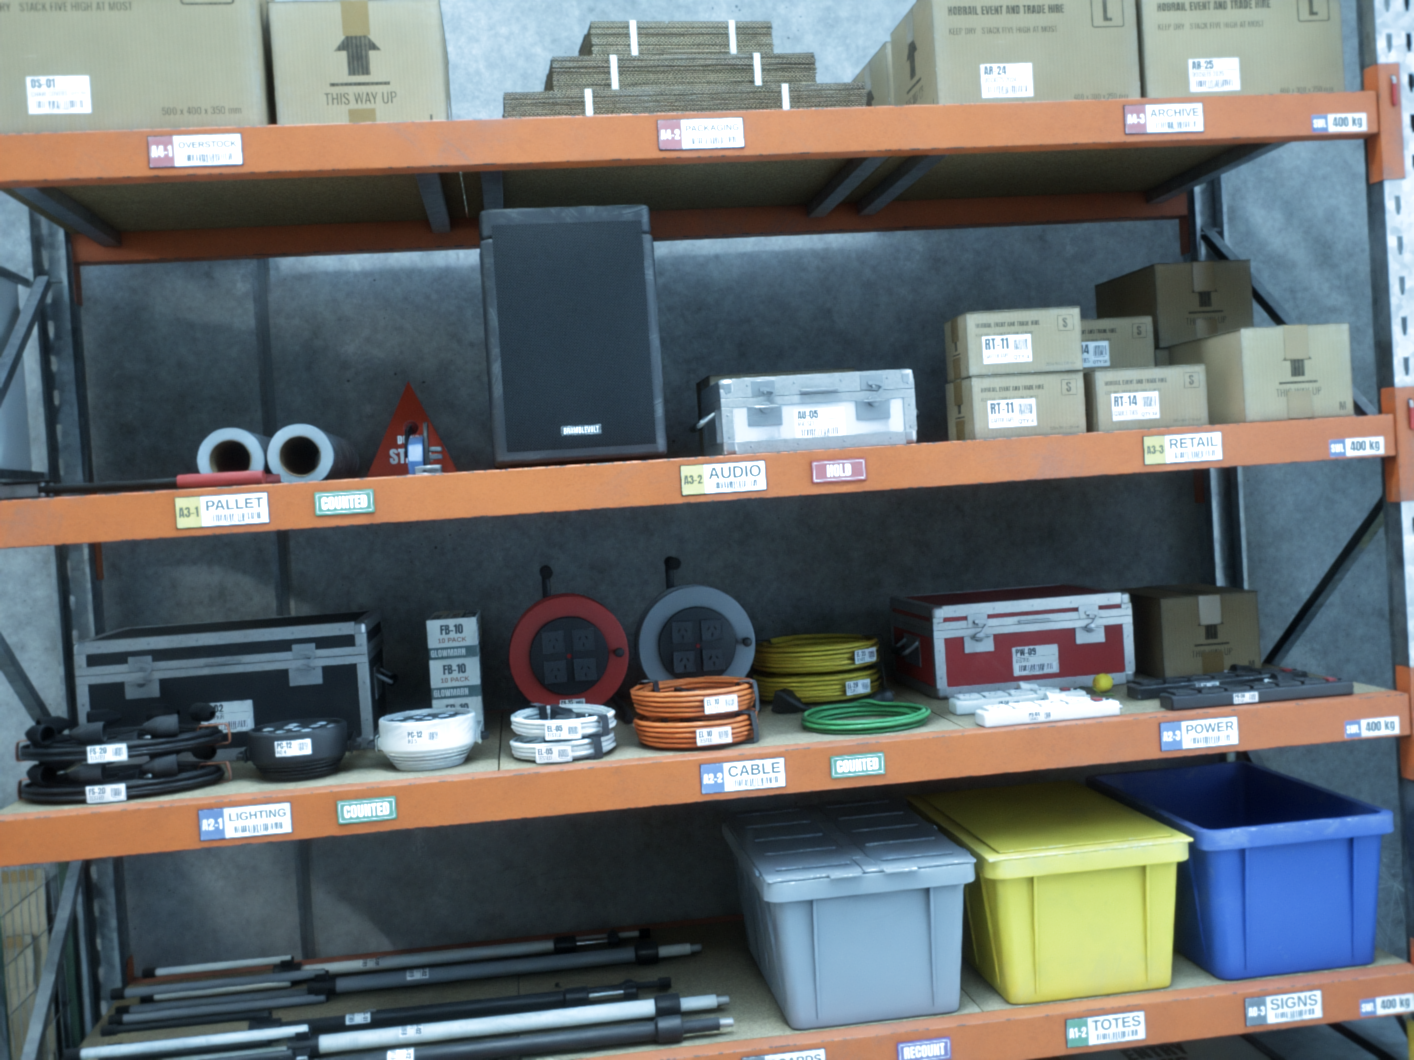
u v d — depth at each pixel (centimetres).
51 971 291.5
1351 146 372.8
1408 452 276.9
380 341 341.4
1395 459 277.7
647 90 271.1
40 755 255.1
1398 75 275.4
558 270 258.3
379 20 262.2
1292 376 276.5
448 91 288.9
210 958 338.7
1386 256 276.8
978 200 346.6
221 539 337.4
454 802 254.8
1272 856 279.3
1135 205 351.8
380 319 341.4
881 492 358.0
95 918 327.3
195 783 260.1
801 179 312.5
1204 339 289.5
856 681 312.9
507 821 347.3
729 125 258.8
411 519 252.9
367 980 304.9
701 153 258.6
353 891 342.8
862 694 315.4
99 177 245.2
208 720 270.5
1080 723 269.8
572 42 346.2
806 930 267.7
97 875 327.2
